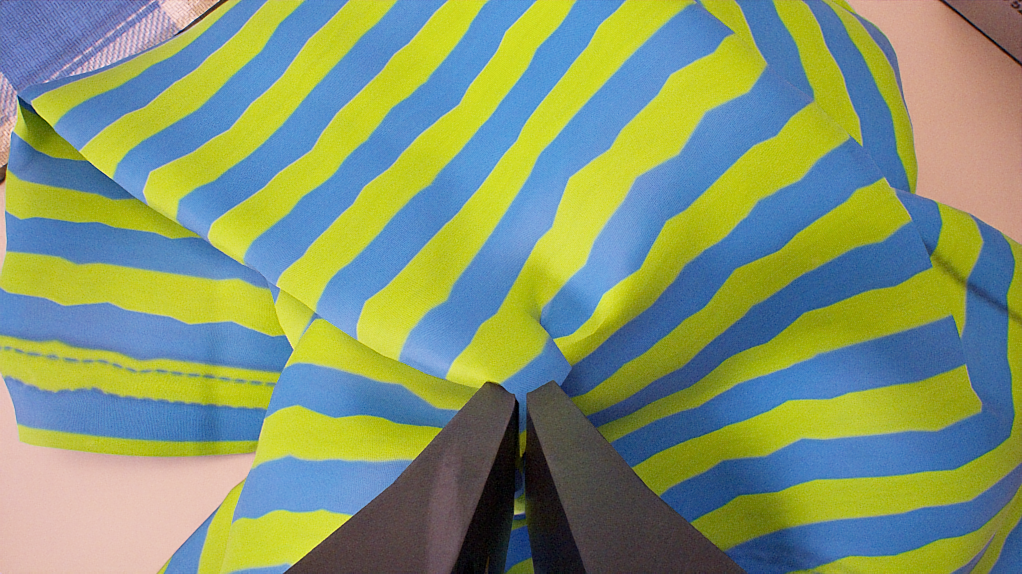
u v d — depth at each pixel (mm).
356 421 130
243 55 158
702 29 130
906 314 134
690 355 135
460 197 136
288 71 154
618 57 131
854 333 138
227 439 161
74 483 167
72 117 153
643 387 136
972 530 142
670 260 125
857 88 152
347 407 132
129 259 157
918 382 133
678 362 135
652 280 124
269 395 159
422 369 122
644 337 129
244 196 142
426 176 138
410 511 85
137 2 179
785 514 156
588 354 125
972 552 145
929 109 177
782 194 129
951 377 131
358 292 127
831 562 154
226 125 151
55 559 165
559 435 101
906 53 179
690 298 130
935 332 132
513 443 111
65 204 163
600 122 128
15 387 154
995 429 132
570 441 99
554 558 93
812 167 129
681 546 79
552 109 133
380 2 155
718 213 126
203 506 166
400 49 152
